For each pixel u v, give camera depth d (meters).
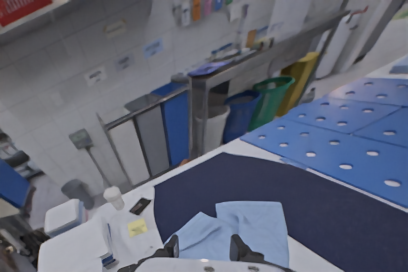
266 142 0.600
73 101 1.431
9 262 1.082
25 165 3.303
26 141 1.521
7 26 0.864
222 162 0.606
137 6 1.169
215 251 0.402
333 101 0.631
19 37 1.065
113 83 1.442
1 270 1.065
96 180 2.115
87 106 1.495
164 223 0.511
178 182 0.611
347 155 0.459
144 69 1.450
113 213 0.624
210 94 1.835
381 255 0.303
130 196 0.658
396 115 0.494
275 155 0.555
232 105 1.661
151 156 1.719
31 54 1.152
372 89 0.605
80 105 1.471
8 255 1.098
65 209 0.549
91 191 2.214
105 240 0.435
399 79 0.594
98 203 2.151
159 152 1.718
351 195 0.389
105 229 0.480
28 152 1.593
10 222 1.237
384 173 0.395
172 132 1.601
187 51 1.468
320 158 0.481
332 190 0.411
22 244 1.159
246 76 1.327
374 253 0.308
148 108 1.356
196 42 1.444
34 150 1.600
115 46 1.276
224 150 0.659
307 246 0.351
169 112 1.446
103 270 0.302
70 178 1.960
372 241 0.320
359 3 1.966
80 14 1.103
